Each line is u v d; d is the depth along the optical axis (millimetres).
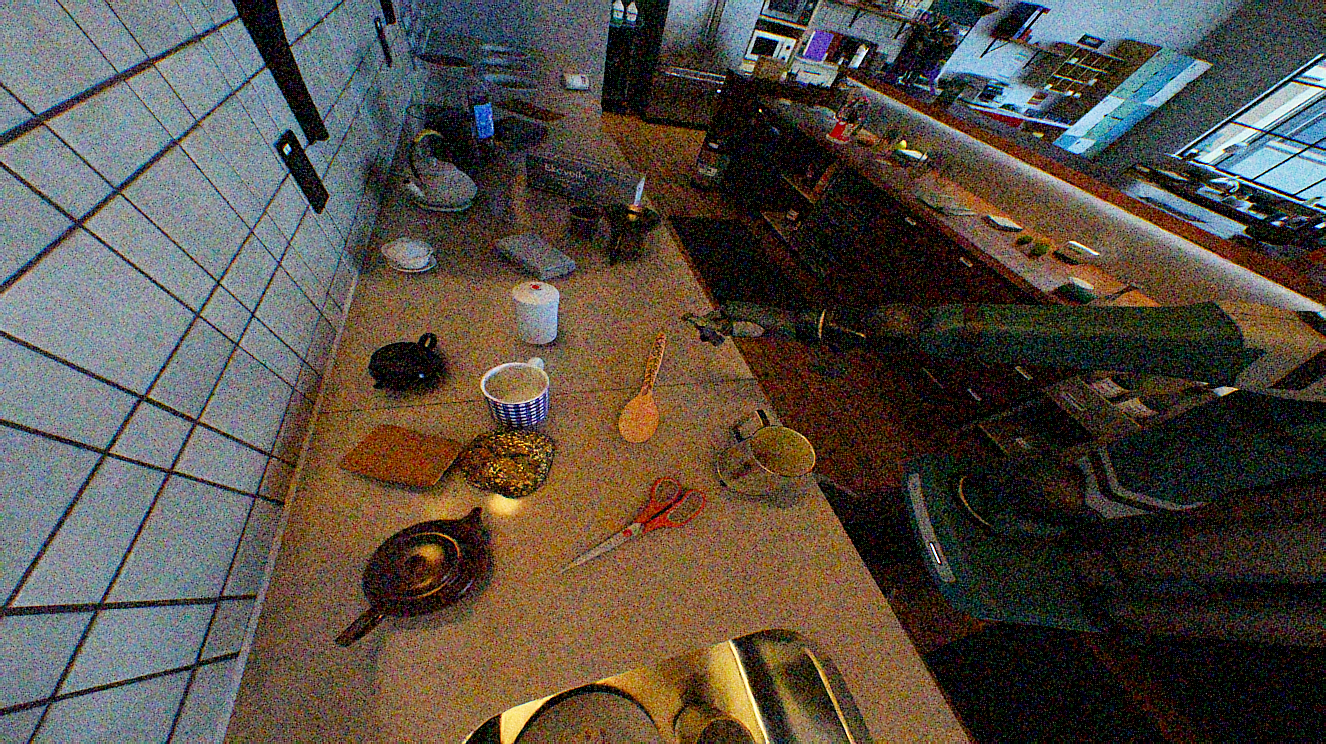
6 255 221
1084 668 1247
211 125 392
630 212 877
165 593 289
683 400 655
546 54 2124
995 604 536
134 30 318
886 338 430
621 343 719
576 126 1452
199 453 333
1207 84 5296
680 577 468
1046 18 4630
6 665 202
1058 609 548
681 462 574
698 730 481
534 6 2009
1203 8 4902
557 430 570
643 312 792
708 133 3393
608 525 493
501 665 382
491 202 967
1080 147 6027
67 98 262
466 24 2019
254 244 436
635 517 506
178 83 356
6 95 229
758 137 2841
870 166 2082
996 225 1783
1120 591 608
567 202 1043
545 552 458
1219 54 5184
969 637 1244
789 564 503
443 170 829
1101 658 1284
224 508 353
